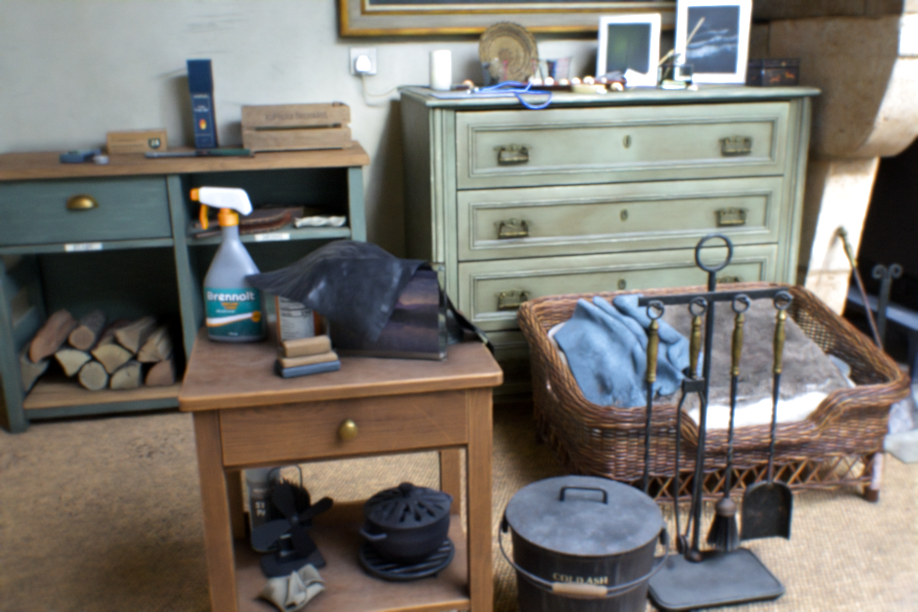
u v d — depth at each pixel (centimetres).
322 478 242.8
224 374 144.3
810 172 275.5
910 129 246.7
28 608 188.9
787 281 277.5
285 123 276.0
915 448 250.1
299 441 141.3
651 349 177.8
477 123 246.4
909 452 248.0
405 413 143.2
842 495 229.3
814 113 269.3
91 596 192.7
